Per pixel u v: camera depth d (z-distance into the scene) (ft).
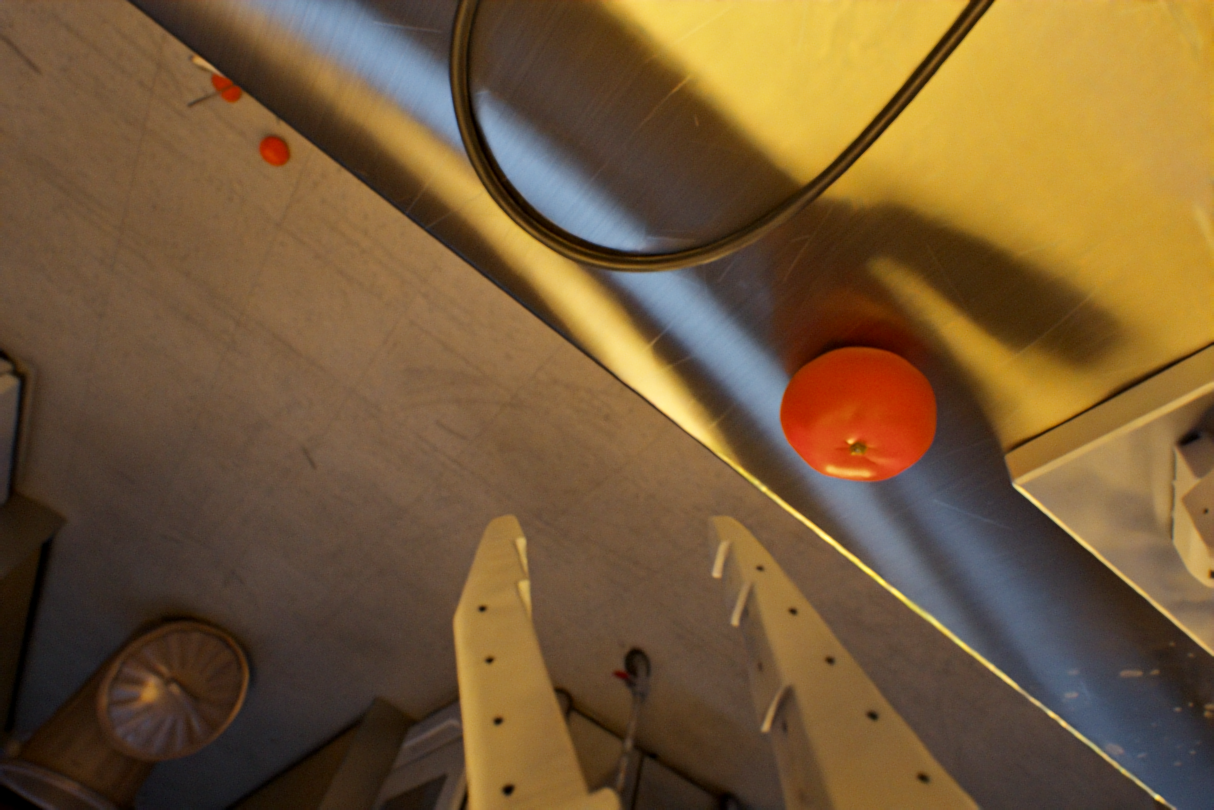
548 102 0.739
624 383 0.954
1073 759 6.202
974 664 5.719
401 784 7.855
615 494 5.487
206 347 5.574
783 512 5.165
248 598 8.141
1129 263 0.699
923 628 5.594
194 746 8.394
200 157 4.452
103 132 4.513
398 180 0.841
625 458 5.212
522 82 0.732
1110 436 0.759
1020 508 0.922
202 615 8.739
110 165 4.667
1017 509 0.924
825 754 0.317
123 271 5.265
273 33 0.765
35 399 6.629
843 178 0.714
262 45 0.776
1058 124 0.639
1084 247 0.699
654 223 0.795
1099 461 0.779
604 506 5.608
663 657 6.782
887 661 5.972
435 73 0.749
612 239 0.821
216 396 5.934
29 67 4.342
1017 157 0.664
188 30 0.786
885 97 0.659
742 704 6.968
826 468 0.808
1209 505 0.635
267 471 6.443
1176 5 0.567
